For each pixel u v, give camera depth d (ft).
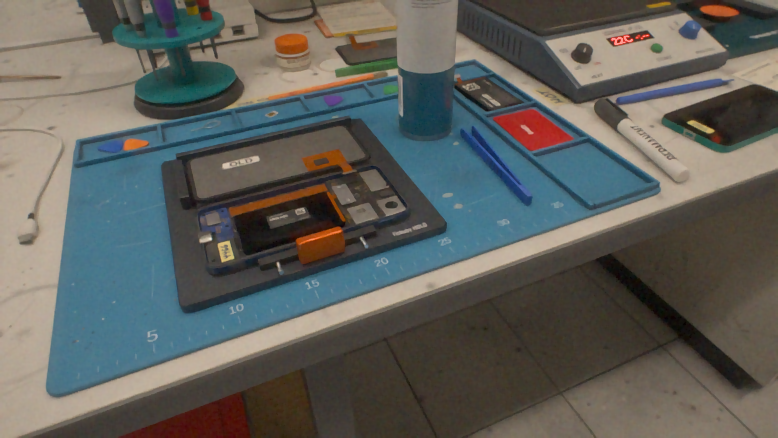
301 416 2.498
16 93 1.940
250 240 1.163
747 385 3.732
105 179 1.447
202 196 1.290
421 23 1.353
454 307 1.162
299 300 1.071
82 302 1.080
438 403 3.671
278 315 1.040
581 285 4.544
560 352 3.991
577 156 1.487
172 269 1.153
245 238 1.168
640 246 4.168
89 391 0.923
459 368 3.897
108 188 1.411
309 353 1.042
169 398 0.948
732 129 1.556
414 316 1.118
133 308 1.064
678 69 1.876
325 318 1.044
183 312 1.052
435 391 3.748
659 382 3.766
